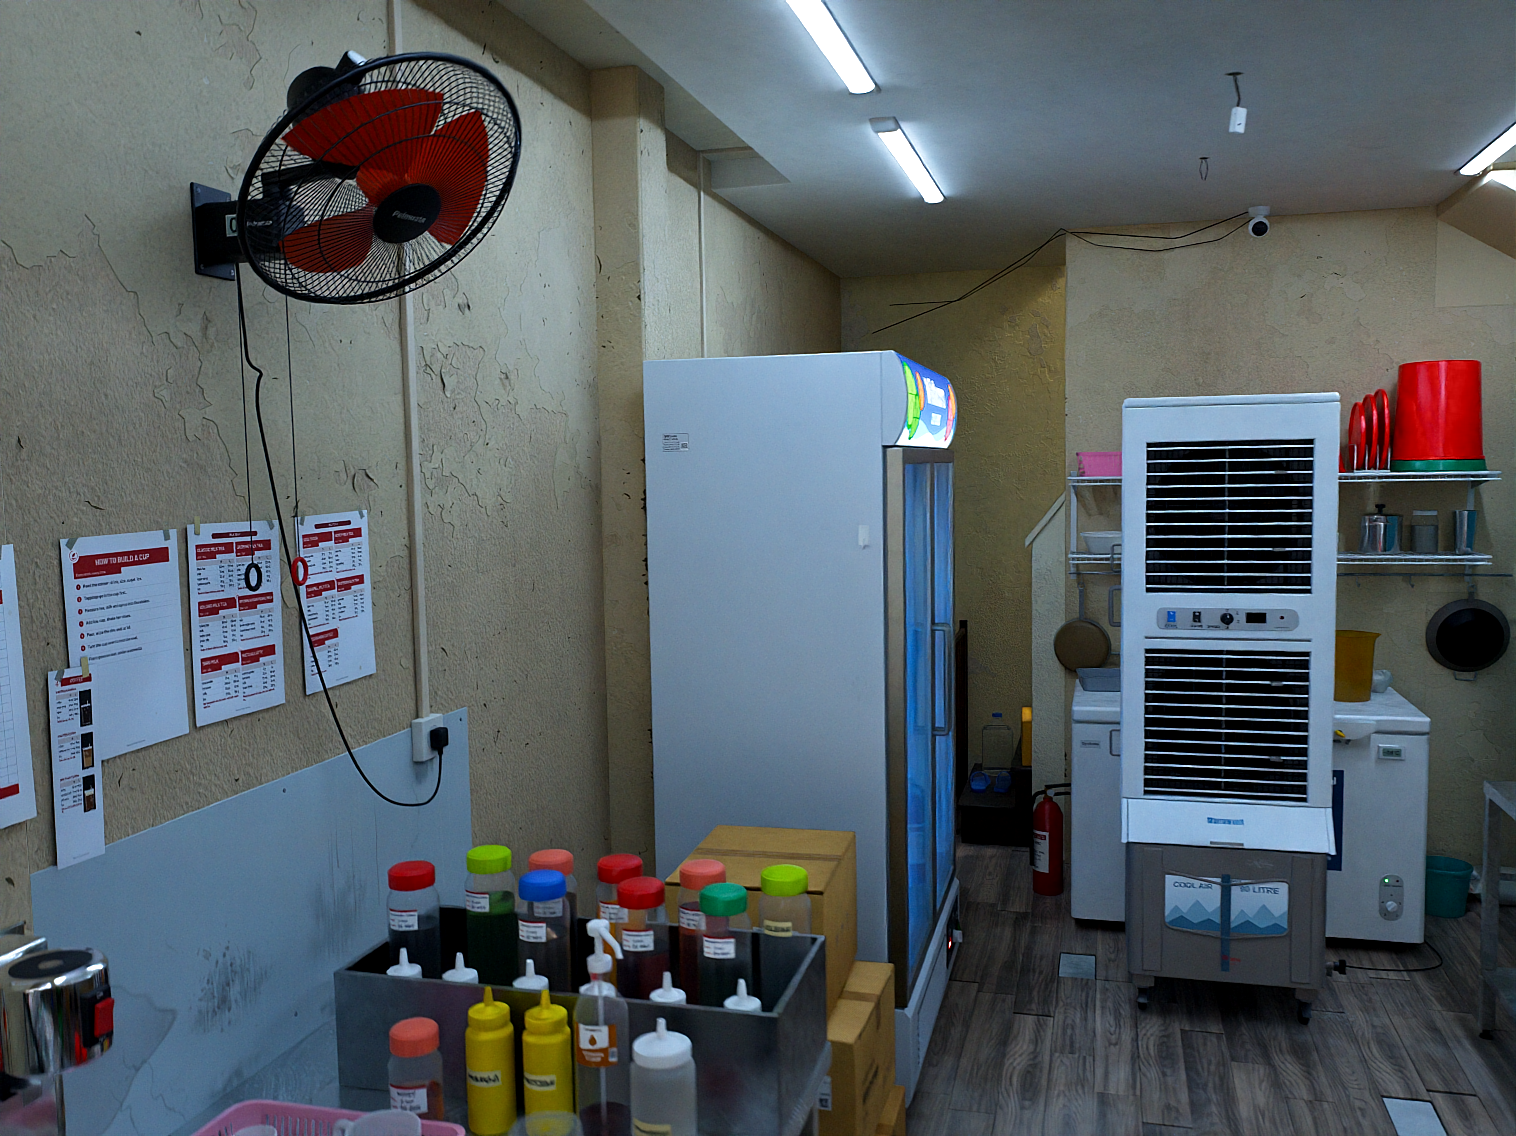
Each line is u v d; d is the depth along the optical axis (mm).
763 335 5226
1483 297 5028
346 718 2371
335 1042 2218
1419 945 4633
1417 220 5063
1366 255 5121
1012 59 3114
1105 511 5474
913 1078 3407
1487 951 3858
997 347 6539
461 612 2791
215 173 2012
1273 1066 3734
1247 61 3163
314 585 2265
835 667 3323
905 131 3774
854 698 3317
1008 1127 3418
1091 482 5478
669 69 3145
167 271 1911
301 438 2231
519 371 3056
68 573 1729
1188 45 3032
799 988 1981
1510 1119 3414
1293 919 3896
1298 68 3227
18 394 1653
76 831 1742
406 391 2554
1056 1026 4022
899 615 3269
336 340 2331
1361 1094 3562
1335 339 5179
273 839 2157
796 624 3341
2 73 1624
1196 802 4024
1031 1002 4205
